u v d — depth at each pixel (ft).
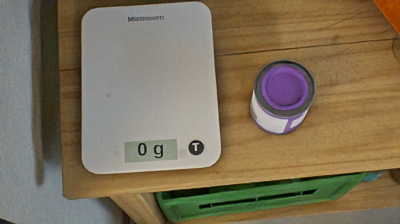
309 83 2.079
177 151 2.203
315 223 4.922
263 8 2.433
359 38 2.384
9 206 1.956
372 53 2.363
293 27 2.405
